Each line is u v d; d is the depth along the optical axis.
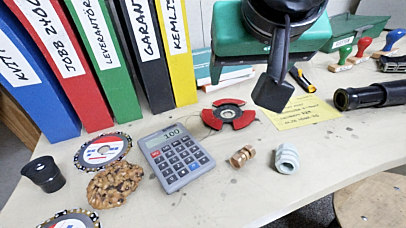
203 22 0.765
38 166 0.356
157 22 0.454
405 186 0.622
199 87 0.629
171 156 0.390
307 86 0.571
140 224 0.310
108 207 0.329
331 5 0.935
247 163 0.381
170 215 0.317
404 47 0.705
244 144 0.420
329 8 0.940
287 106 0.509
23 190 0.383
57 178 0.365
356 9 0.999
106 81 0.448
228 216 0.307
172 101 0.532
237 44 0.200
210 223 0.302
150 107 0.545
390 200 0.591
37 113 0.432
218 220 0.304
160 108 0.528
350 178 0.346
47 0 0.353
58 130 0.464
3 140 0.732
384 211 0.569
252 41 0.199
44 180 0.349
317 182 0.339
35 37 0.370
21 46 0.371
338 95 0.481
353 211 0.568
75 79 0.424
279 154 0.353
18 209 0.355
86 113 0.467
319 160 0.373
